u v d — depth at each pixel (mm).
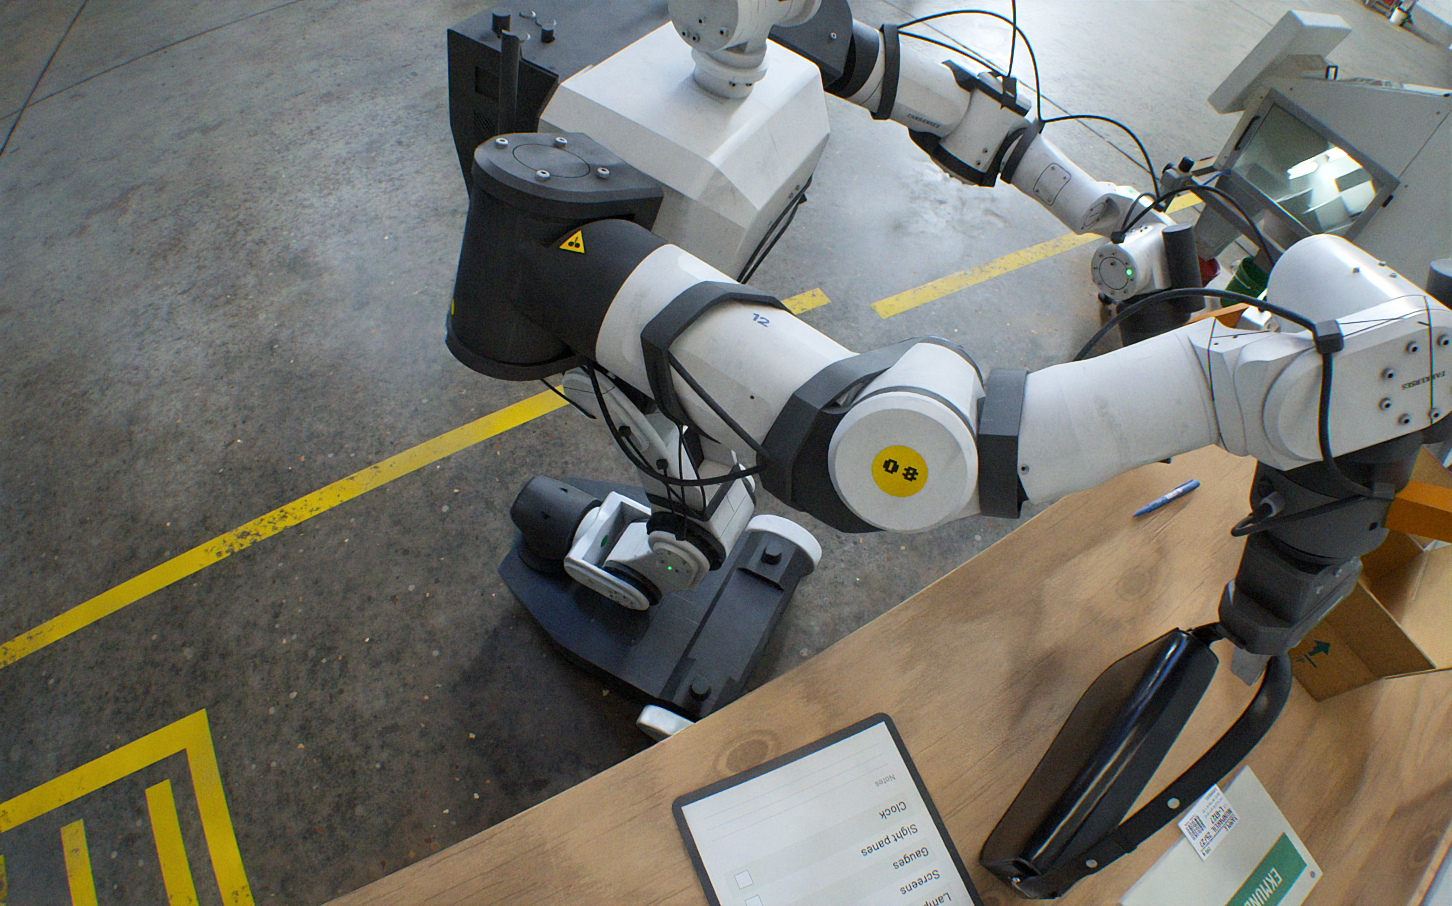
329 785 1350
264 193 2540
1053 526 751
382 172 2622
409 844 1304
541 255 377
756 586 1504
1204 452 832
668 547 1045
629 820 558
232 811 1282
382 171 2626
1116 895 530
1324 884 523
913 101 694
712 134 462
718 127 468
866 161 2824
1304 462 266
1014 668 655
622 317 374
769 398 364
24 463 1723
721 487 1005
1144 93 3748
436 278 2255
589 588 1498
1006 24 4131
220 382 1955
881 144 2922
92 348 2014
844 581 1731
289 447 1837
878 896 529
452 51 466
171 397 1911
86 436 1802
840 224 2542
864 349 2178
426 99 2994
